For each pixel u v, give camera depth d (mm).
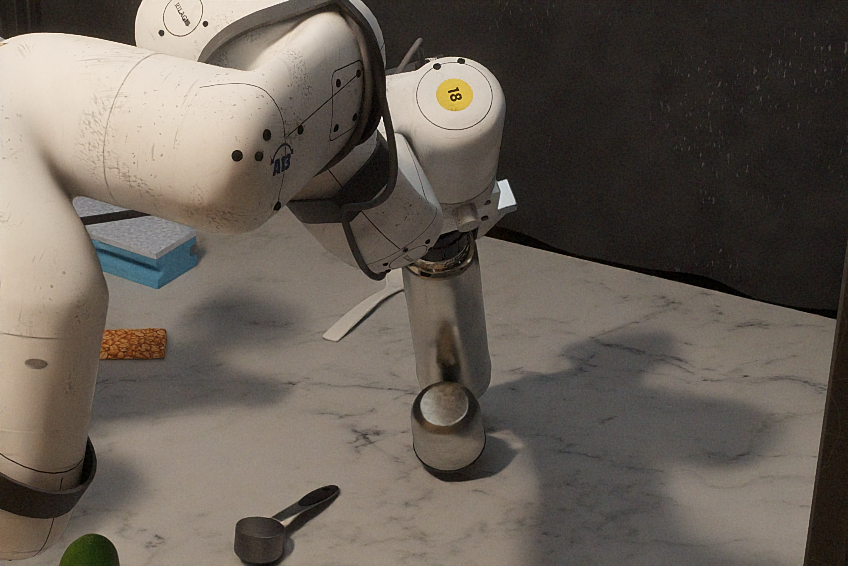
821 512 600
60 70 952
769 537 1615
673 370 1866
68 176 961
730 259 2015
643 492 1673
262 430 1756
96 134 939
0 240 910
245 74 943
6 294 911
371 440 1743
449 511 1643
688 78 1955
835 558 605
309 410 1789
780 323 1956
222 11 1026
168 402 1798
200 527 1616
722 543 1606
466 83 1299
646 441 1749
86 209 2074
